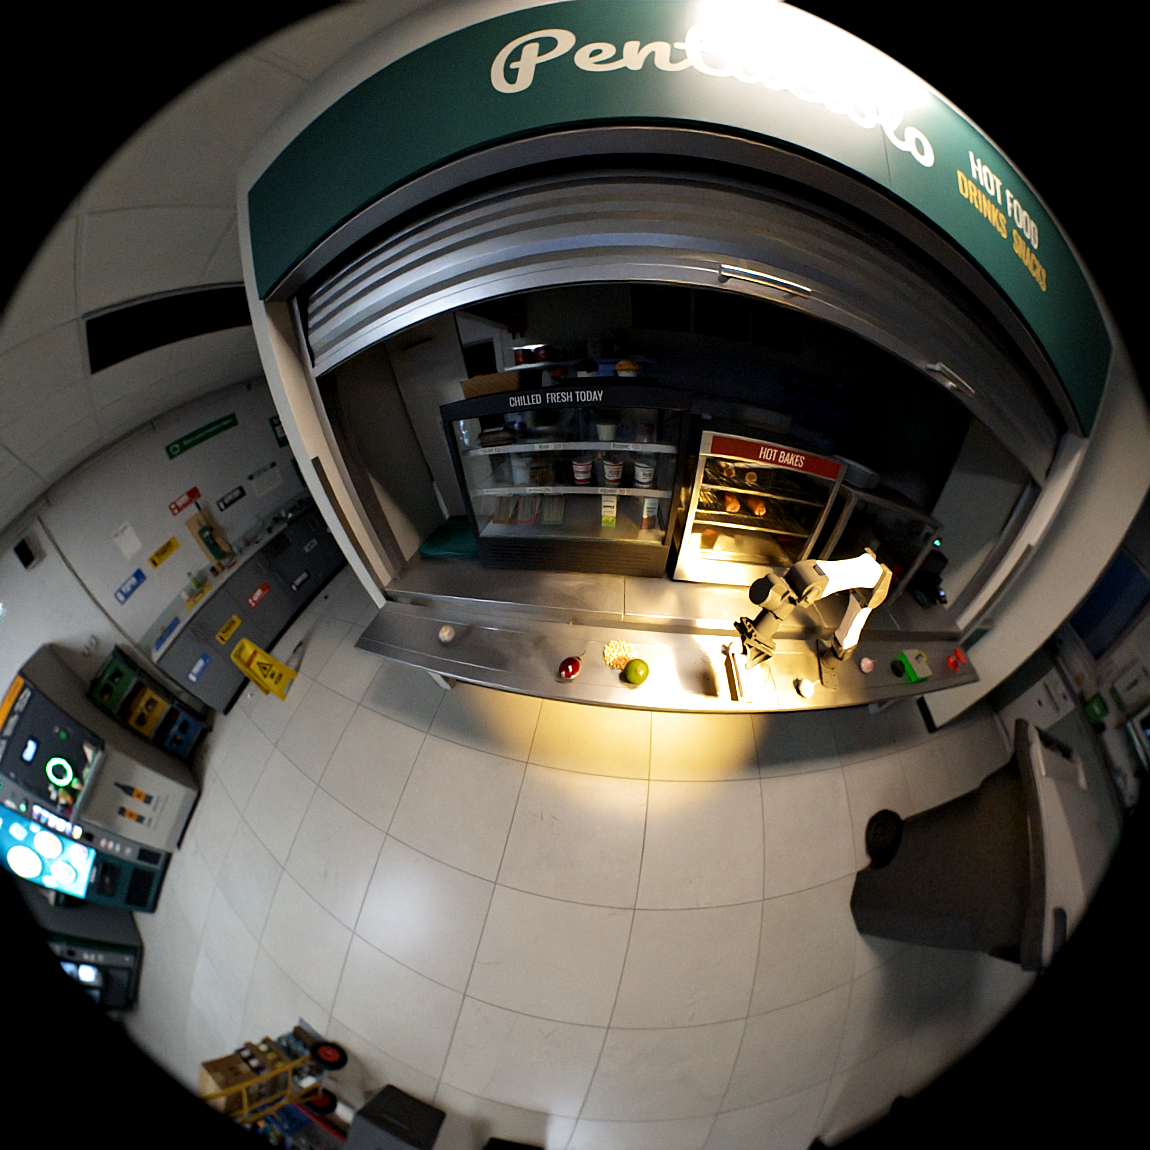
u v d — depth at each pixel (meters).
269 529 1.817
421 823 0.993
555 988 0.383
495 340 1.854
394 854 0.844
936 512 0.589
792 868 0.594
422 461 1.159
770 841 0.742
